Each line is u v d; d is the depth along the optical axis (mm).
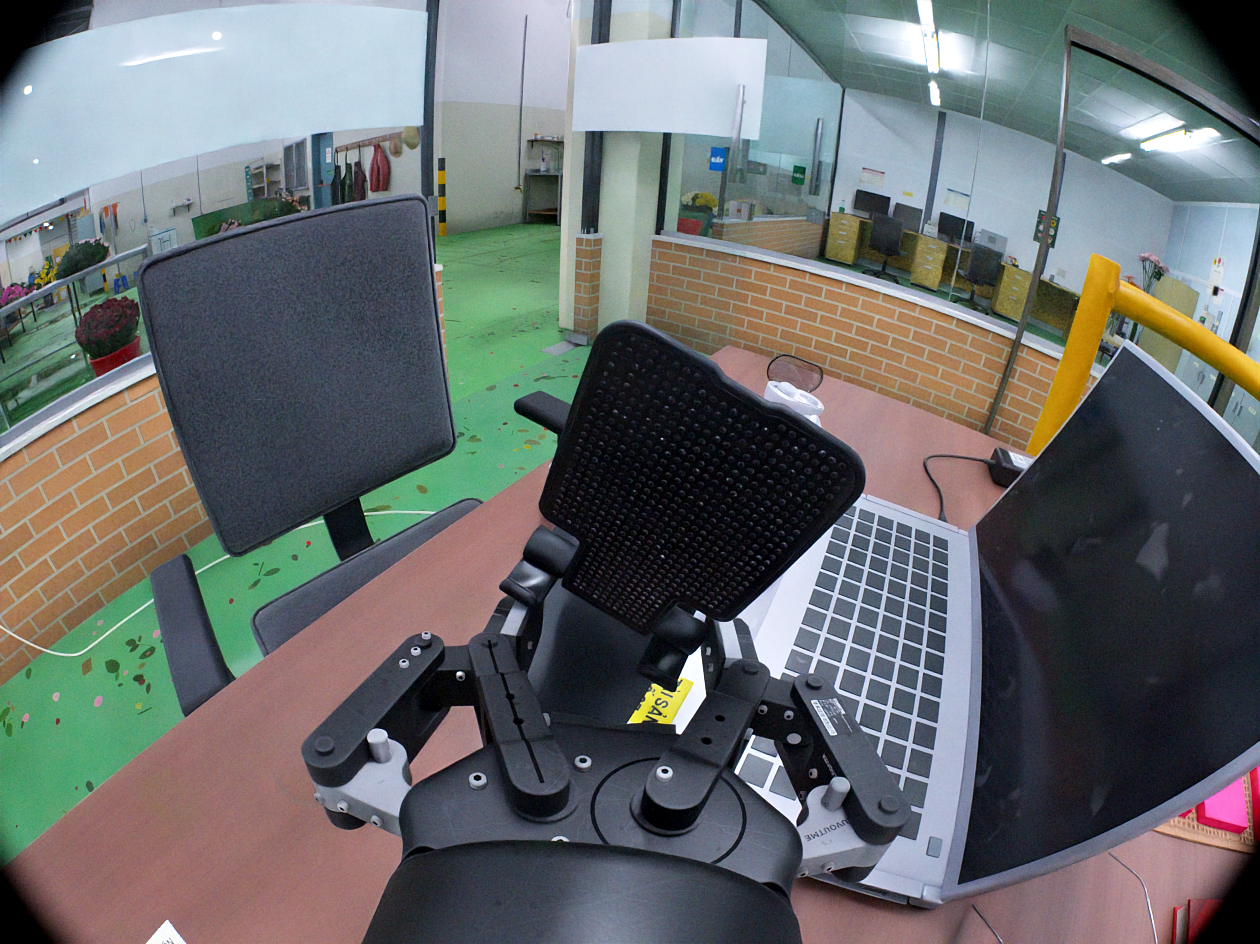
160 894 122
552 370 2530
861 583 341
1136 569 164
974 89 3668
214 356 479
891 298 2132
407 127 5750
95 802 144
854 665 280
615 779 98
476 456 1850
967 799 192
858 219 6097
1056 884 150
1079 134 3352
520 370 2515
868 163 6120
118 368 946
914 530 394
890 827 82
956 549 374
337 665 275
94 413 889
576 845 58
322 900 157
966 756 218
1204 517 126
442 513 853
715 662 154
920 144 5520
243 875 153
